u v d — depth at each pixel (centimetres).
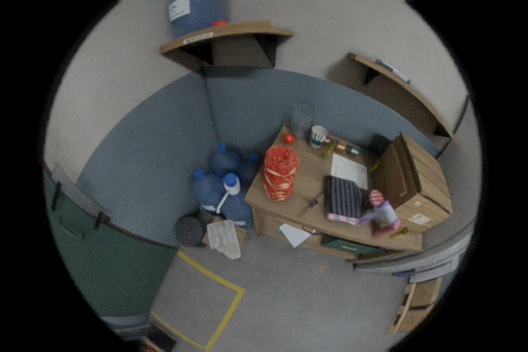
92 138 22.9
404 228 30.0
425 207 23.5
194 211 120.3
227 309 74.4
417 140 42.9
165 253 85.5
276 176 38.2
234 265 101.4
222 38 50.2
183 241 87.3
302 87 60.9
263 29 24.5
